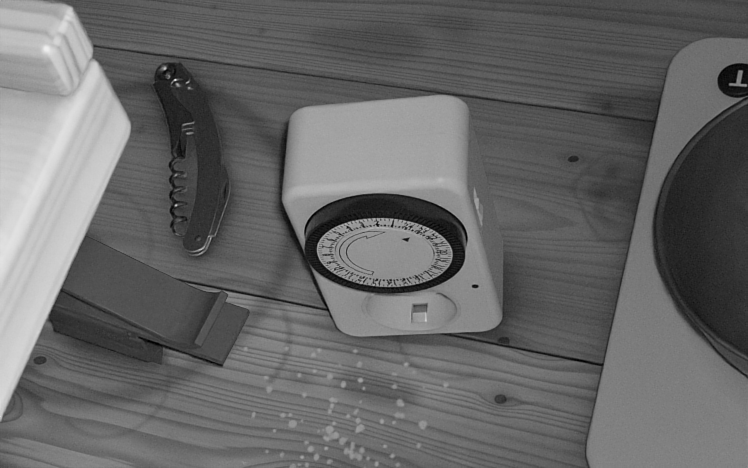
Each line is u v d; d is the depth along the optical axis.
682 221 0.698
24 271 0.249
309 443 0.772
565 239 0.783
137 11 0.943
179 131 0.876
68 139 0.254
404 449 0.755
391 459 0.755
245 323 0.816
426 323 0.774
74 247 0.261
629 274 0.741
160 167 0.881
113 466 0.799
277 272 0.825
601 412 0.712
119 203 0.878
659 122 0.775
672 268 0.678
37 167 0.250
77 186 0.258
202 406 0.800
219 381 0.804
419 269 0.714
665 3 0.831
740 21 0.812
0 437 0.828
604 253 0.772
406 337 0.784
